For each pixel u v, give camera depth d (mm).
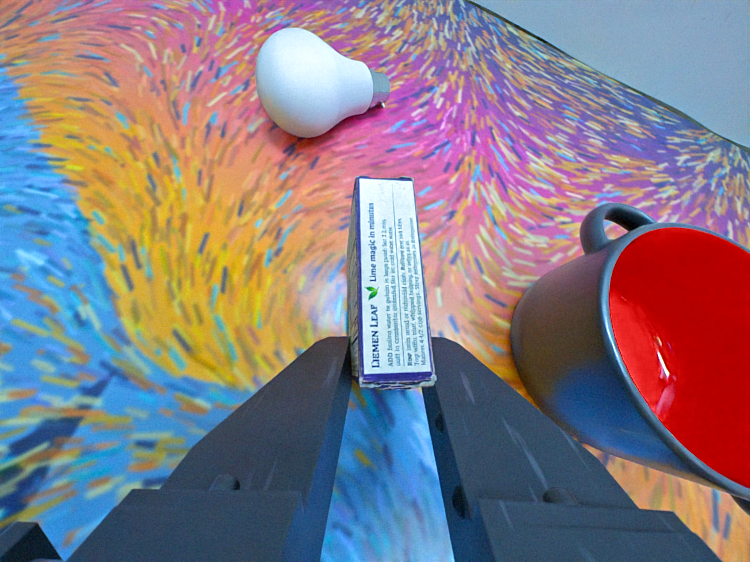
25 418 128
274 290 163
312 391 85
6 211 159
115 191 171
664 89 270
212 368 145
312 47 153
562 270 149
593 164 234
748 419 130
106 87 197
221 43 226
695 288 152
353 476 137
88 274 153
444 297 175
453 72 251
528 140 234
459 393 82
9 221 157
